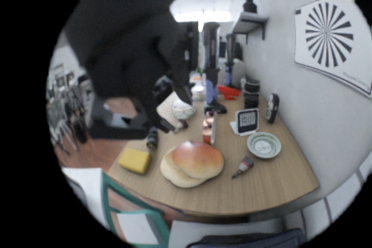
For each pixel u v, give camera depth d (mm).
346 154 73
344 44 77
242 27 694
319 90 191
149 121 85
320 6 94
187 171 172
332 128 136
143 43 53
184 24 84
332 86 143
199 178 174
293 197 116
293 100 319
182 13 2806
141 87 60
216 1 2074
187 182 165
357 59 53
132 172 167
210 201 141
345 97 103
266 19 431
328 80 155
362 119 51
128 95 57
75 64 1182
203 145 219
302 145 240
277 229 118
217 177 196
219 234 145
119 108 1985
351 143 68
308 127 228
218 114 437
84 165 403
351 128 78
